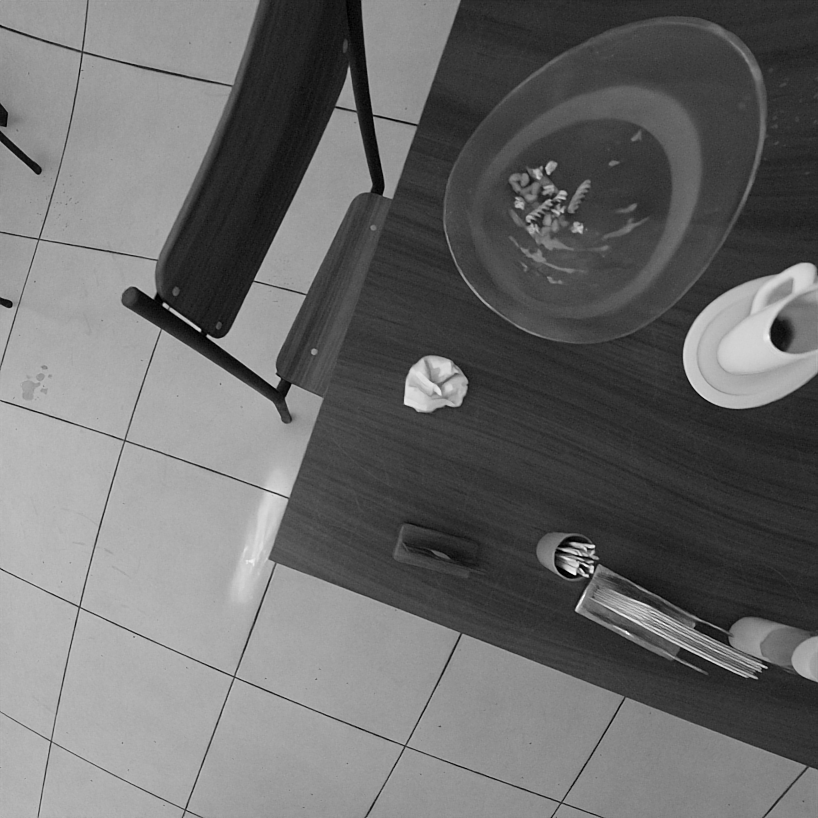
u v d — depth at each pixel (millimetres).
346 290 731
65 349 1324
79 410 1347
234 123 397
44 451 1393
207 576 1349
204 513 1320
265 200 496
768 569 418
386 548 504
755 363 363
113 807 1570
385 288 456
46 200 1256
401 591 508
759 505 411
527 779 1253
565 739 1211
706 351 396
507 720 1239
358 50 489
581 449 442
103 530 1393
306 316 752
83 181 1223
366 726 1327
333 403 489
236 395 1247
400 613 1255
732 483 413
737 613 431
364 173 1071
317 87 464
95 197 1224
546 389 440
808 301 352
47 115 1210
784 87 364
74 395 1343
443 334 453
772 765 1099
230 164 422
